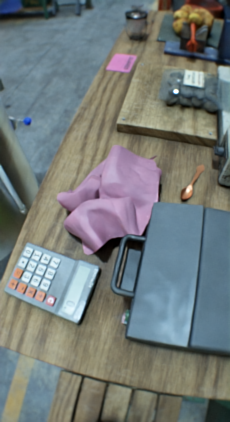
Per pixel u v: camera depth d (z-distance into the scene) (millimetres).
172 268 314
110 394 933
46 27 2975
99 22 2974
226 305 280
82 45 2604
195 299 290
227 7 671
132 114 624
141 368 371
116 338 397
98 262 467
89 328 406
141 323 285
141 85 691
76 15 3167
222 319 272
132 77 767
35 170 1676
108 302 429
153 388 353
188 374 362
